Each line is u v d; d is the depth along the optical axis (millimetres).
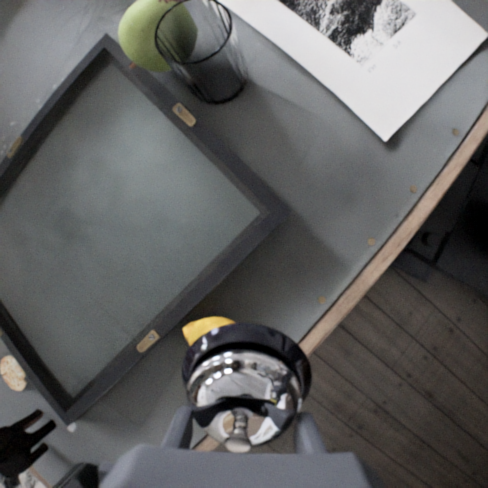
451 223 951
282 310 332
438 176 308
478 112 297
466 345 1115
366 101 314
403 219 317
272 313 334
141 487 101
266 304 335
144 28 274
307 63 322
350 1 316
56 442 382
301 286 329
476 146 300
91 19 369
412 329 1152
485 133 298
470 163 938
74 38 373
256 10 332
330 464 117
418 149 309
